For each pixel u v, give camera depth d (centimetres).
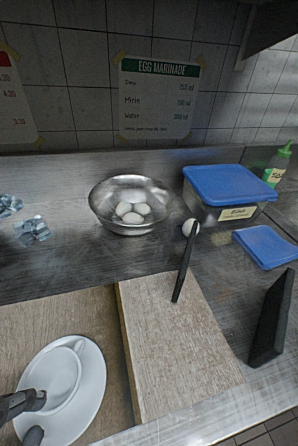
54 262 42.4
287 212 82.1
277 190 72.8
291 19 37.2
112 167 57.3
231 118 60.4
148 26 41.5
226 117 59.7
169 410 25.6
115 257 44.4
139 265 43.1
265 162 72.2
